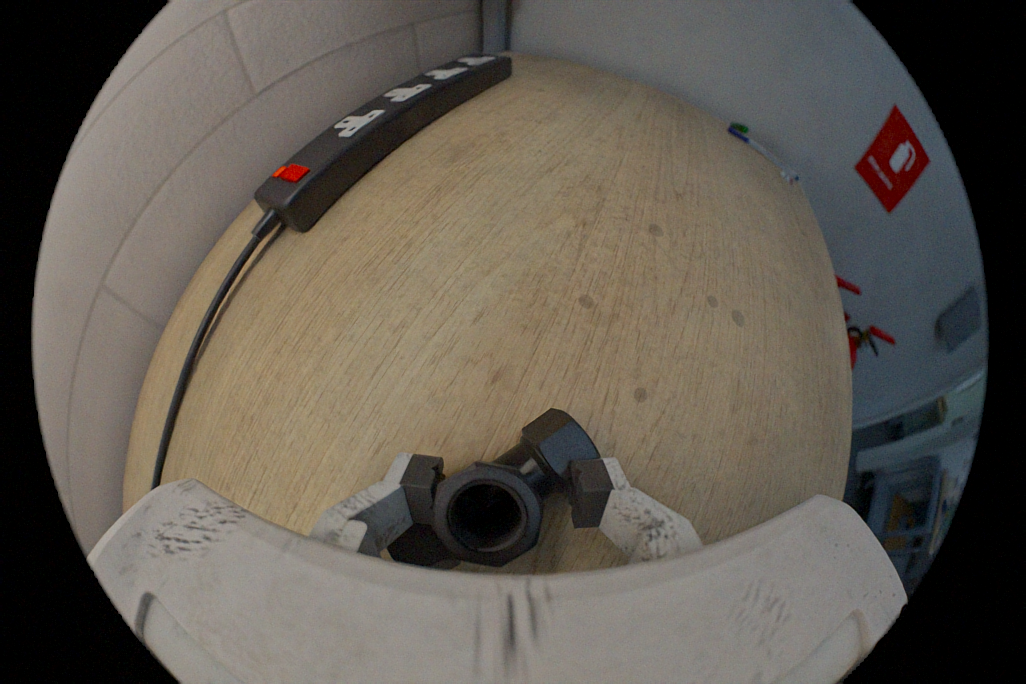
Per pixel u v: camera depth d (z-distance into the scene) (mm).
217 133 110
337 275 149
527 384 129
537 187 179
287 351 130
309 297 143
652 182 192
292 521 96
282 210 138
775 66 163
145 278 97
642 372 132
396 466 78
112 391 67
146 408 100
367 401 123
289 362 127
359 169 176
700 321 145
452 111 229
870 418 514
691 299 150
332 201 169
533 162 192
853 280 333
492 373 130
